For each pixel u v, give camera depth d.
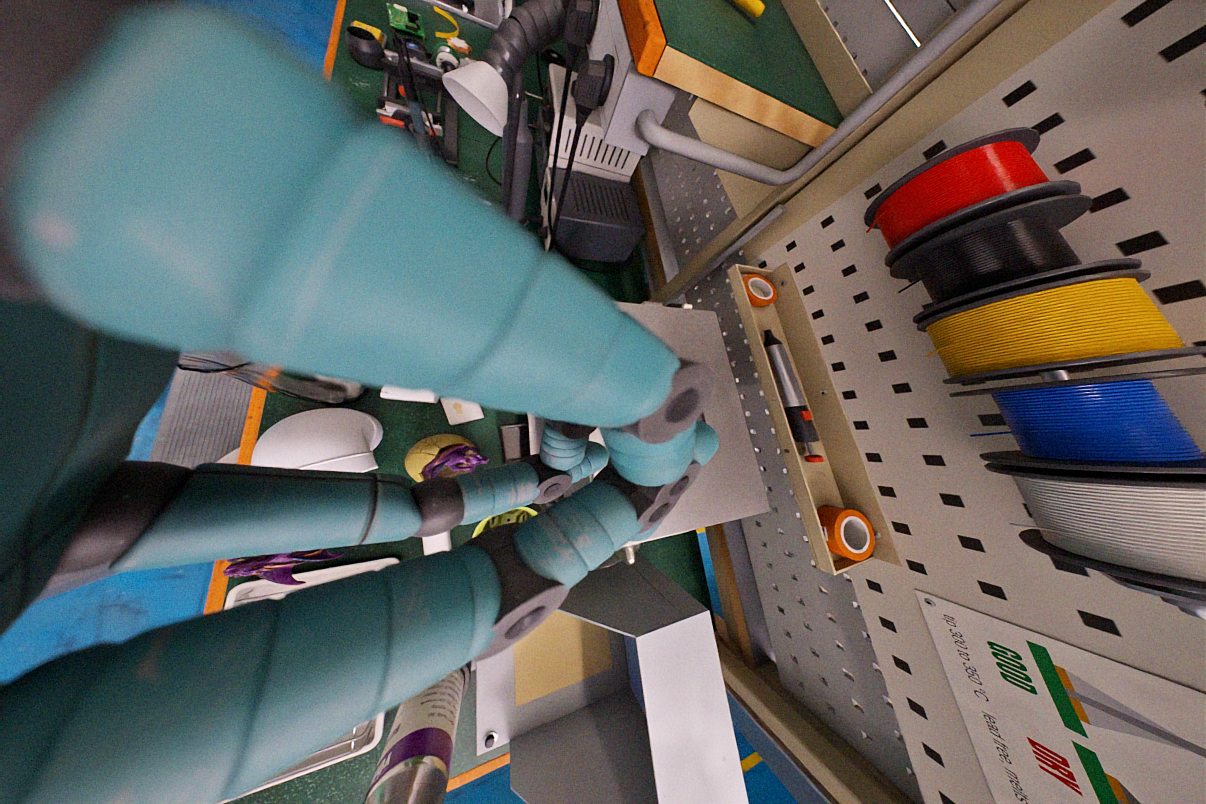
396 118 0.523
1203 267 0.133
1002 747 0.192
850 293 0.267
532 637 0.406
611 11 0.246
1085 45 0.158
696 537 0.545
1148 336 0.115
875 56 0.285
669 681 0.265
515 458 0.454
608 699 0.410
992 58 0.188
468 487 0.077
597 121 0.514
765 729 0.390
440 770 0.244
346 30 0.576
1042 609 0.176
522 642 0.400
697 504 0.220
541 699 0.389
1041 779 0.178
